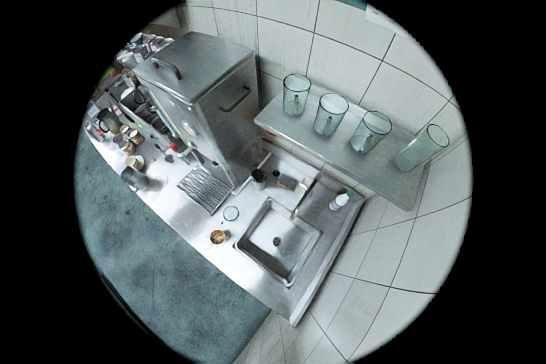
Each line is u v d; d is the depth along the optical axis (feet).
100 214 5.871
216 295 4.999
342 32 1.296
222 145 2.159
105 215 5.867
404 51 1.121
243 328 4.644
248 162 3.566
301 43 1.584
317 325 1.839
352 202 3.251
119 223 5.774
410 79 1.260
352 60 1.442
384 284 1.295
